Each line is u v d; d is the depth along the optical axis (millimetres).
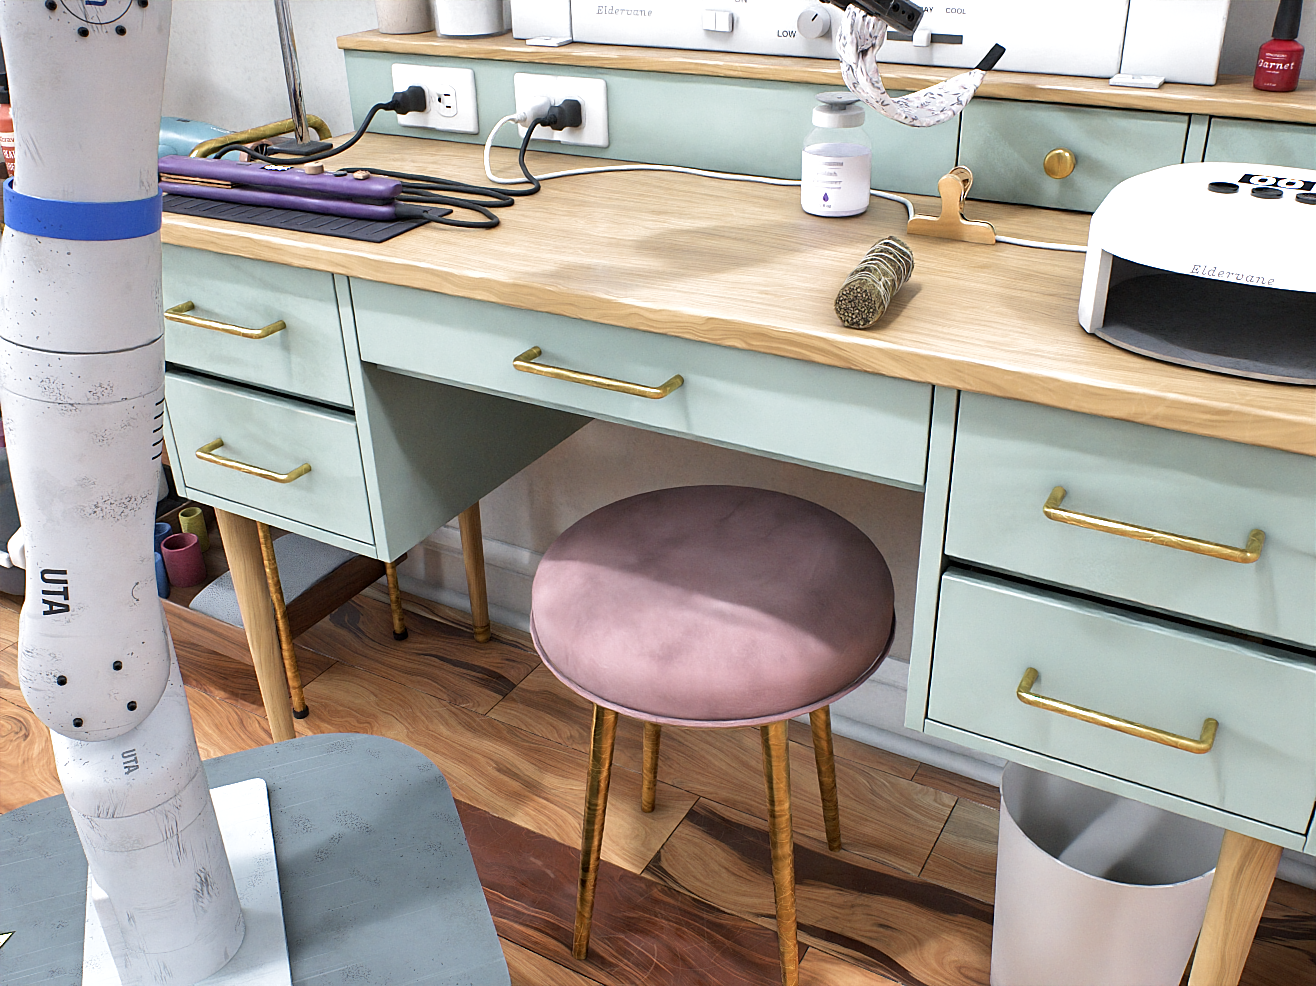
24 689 758
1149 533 749
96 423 696
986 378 783
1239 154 982
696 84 1196
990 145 1079
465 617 1885
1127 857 1251
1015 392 777
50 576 728
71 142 630
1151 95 991
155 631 773
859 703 1600
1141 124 1009
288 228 1079
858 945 1313
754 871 1411
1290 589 754
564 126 1248
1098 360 776
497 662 1780
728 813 1495
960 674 906
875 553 1174
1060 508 776
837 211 1064
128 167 654
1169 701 829
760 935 1328
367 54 1383
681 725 1038
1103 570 812
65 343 671
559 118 1241
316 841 1055
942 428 827
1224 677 801
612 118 1260
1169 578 791
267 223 1090
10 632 1875
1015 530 832
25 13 594
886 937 1321
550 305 936
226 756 1156
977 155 1089
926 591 890
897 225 1048
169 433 1282
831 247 997
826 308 871
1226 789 835
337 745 1167
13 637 1863
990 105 1064
